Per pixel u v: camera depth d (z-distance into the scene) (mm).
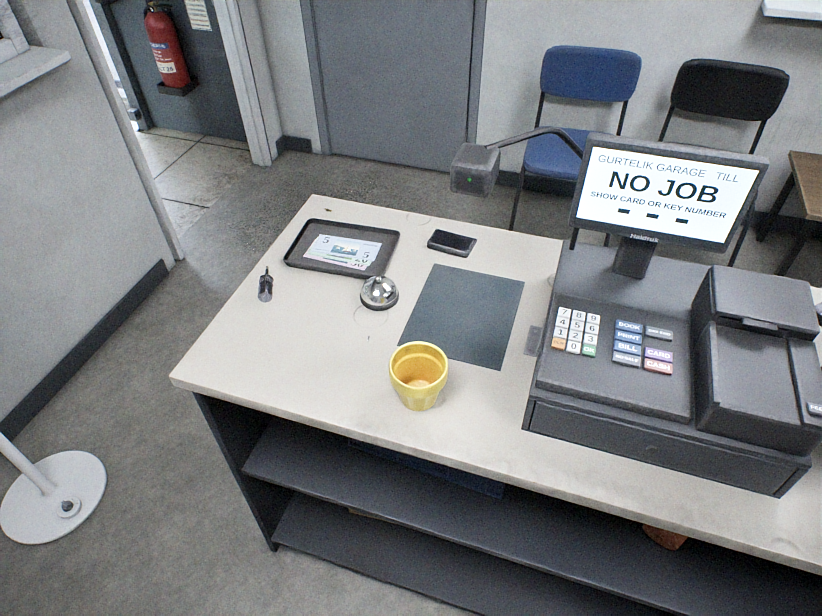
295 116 3273
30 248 1944
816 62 2275
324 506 1731
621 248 1049
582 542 1243
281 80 3137
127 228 2356
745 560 1211
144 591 1660
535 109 2784
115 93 2134
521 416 991
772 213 2633
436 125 3040
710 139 2614
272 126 3268
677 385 876
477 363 1073
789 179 2505
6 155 1792
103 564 1717
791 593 1163
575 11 2428
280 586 1663
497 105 2833
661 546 1234
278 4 2838
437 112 2985
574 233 1116
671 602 1155
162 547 1750
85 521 1813
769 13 2124
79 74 1980
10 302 1916
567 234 2815
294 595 1645
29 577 1693
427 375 1026
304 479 1361
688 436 843
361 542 1652
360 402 1017
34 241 1953
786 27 2227
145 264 2506
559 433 939
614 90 2469
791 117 2442
